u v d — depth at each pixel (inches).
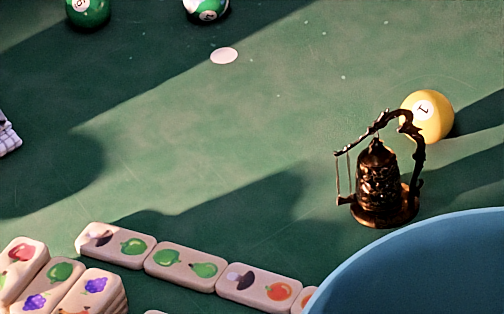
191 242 48.07
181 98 55.45
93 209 50.30
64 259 45.80
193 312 45.18
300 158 51.20
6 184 52.24
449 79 54.12
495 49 55.41
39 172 52.59
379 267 33.90
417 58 55.61
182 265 46.54
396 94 53.76
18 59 59.50
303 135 52.35
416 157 47.30
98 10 59.43
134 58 58.37
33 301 44.39
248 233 48.07
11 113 56.15
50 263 45.72
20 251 45.89
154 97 55.76
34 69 58.67
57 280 45.04
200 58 57.71
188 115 54.42
